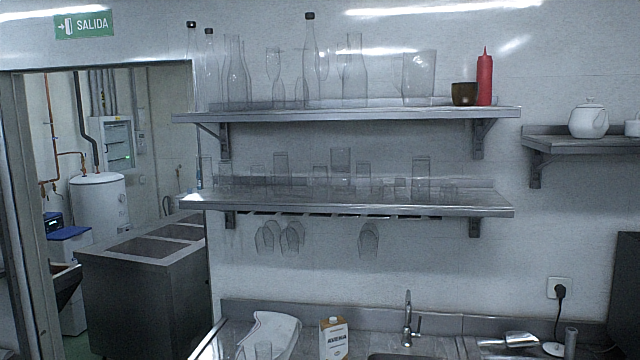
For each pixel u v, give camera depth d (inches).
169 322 99.61
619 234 57.40
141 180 195.20
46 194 136.91
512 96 58.73
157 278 98.09
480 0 57.27
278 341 64.59
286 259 70.00
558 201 60.09
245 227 70.37
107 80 172.01
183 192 207.31
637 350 52.35
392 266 66.68
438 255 64.93
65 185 150.44
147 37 67.56
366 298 68.53
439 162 62.34
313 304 69.88
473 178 61.32
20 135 79.50
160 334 101.11
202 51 66.22
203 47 66.07
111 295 105.22
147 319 101.87
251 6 63.44
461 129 60.88
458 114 48.83
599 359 58.09
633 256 53.82
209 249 72.46
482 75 55.24
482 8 57.41
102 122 161.38
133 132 180.85
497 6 57.00
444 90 60.34
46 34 71.00
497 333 64.39
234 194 60.68
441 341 64.74
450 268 64.94
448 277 65.26
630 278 54.42
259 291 72.09
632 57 54.94
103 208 147.20
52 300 87.72
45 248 85.91
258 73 65.14
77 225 148.22
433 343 64.26
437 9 58.54
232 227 69.97
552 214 60.57
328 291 69.60
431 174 62.88
